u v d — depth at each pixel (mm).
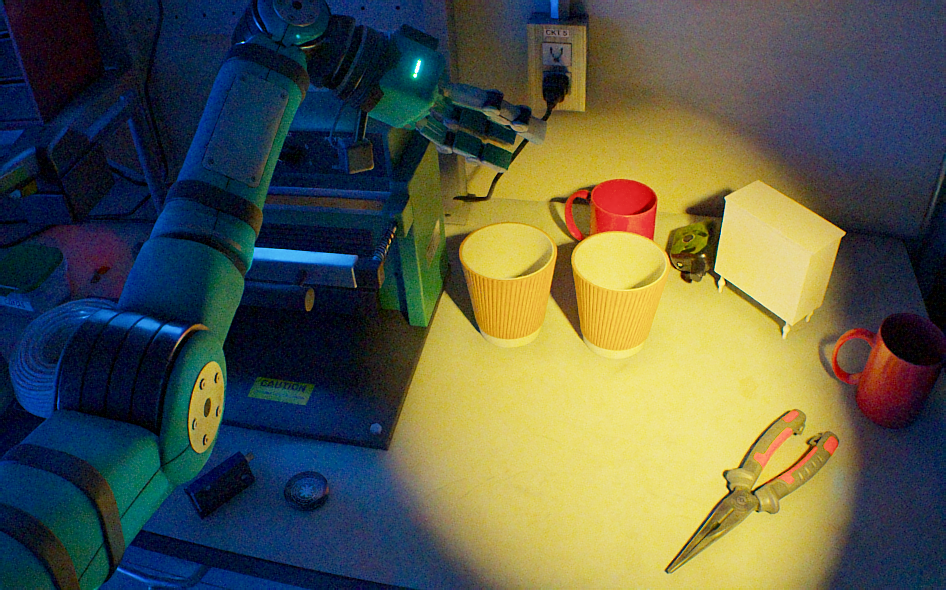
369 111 622
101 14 1031
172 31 1000
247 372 866
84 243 1101
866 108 902
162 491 409
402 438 801
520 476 758
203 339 435
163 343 413
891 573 639
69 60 945
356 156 622
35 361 834
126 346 410
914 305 900
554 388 840
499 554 695
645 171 1044
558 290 957
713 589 650
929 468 719
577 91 938
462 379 858
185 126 1146
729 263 894
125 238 1101
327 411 818
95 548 338
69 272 1050
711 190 1041
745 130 968
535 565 684
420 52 609
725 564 668
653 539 695
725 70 919
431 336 910
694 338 883
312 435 799
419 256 837
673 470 750
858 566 649
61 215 761
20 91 976
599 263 872
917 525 672
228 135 512
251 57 533
